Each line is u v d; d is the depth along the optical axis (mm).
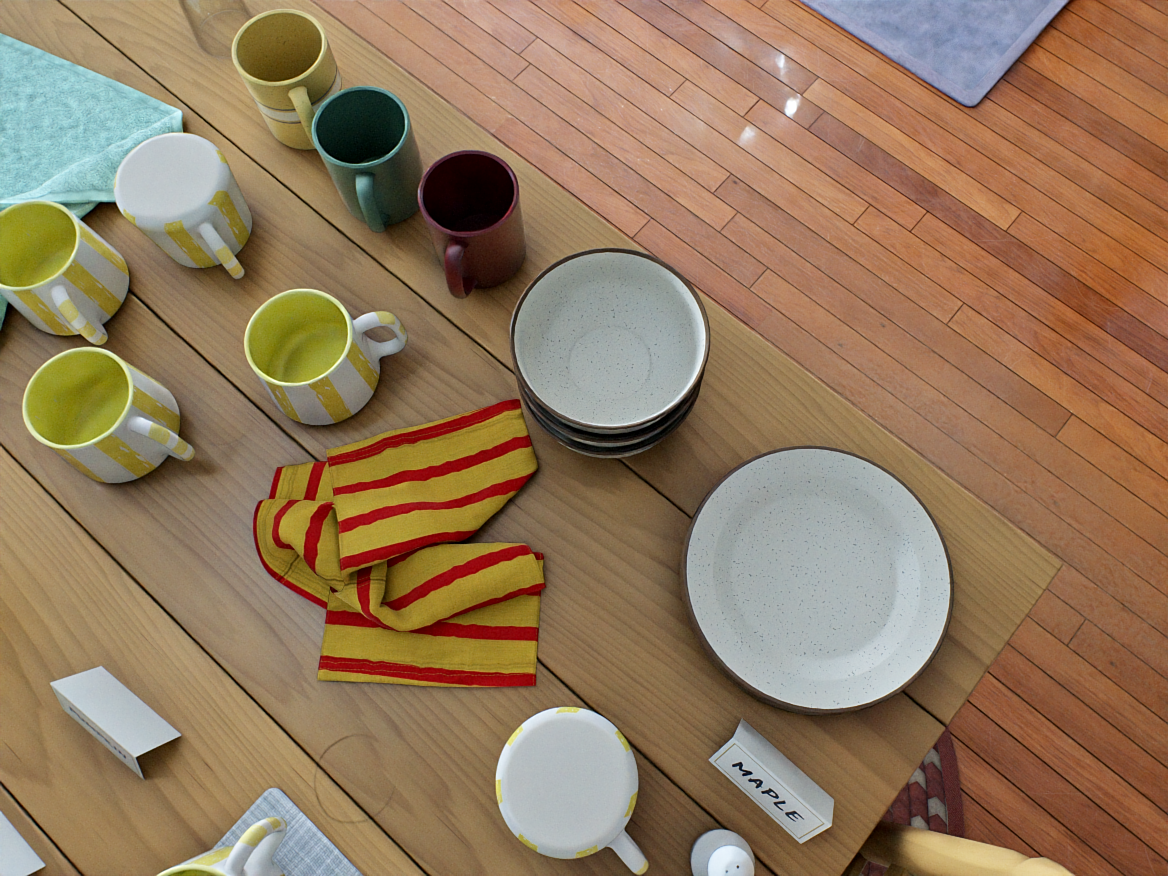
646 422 680
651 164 1767
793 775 692
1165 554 1514
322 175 891
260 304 847
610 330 762
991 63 1824
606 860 693
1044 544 1522
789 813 683
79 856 699
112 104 915
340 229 872
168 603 759
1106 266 1687
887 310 1662
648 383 743
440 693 734
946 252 1699
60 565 771
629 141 1785
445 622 747
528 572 744
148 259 863
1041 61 1834
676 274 719
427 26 1880
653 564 765
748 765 683
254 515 774
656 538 772
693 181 1754
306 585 762
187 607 758
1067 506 1542
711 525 739
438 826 702
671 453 796
